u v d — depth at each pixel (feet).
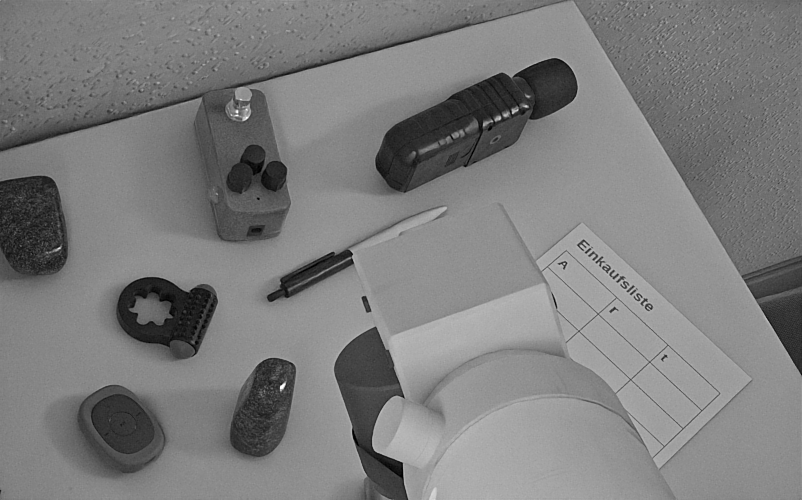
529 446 2.254
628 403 4.716
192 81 4.991
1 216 4.476
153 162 4.735
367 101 4.952
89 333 4.492
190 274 4.618
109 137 4.739
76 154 4.698
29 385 4.402
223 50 4.940
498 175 4.938
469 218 2.620
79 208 4.633
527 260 2.500
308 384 4.556
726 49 6.147
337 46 5.156
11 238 4.465
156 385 4.470
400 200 4.840
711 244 4.985
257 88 4.897
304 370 4.570
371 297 2.530
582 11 5.567
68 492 4.307
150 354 4.502
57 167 4.670
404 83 5.002
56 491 4.302
